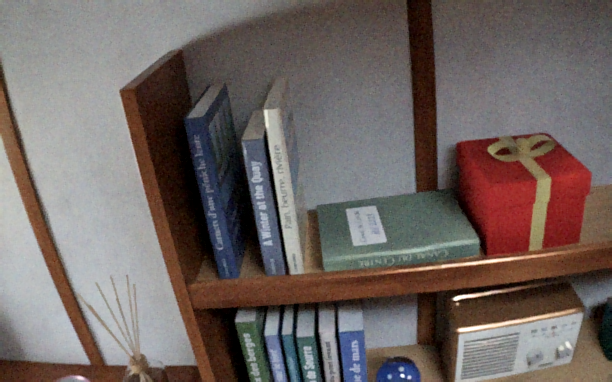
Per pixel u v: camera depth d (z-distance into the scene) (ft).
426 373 2.685
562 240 1.992
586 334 2.700
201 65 2.239
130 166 2.470
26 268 2.790
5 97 2.307
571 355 2.467
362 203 2.389
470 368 2.470
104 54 2.223
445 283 1.953
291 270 2.072
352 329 2.247
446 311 2.534
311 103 2.301
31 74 2.268
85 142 2.421
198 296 2.023
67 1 2.110
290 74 2.245
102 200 2.562
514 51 2.148
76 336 3.009
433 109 2.272
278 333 2.315
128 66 2.247
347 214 2.316
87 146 2.430
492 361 2.453
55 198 2.569
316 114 2.323
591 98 2.218
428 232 2.101
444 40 2.147
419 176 2.421
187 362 3.047
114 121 2.368
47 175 2.510
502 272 1.924
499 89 2.231
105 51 2.216
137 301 2.847
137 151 1.749
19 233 2.681
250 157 1.860
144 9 2.129
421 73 2.202
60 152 2.449
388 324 2.849
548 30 2.092
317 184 2.478
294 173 2.065
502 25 2.100
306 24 2.144
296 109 2.316
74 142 2.422
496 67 2.186
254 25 2.153
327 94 2.280
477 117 2.296
